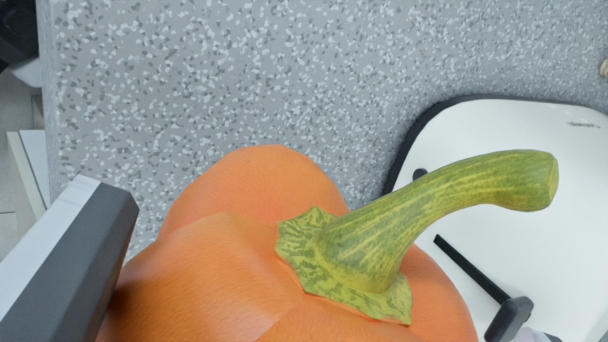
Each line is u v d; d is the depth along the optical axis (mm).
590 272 311
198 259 81
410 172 404
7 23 763
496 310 360
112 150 298
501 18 392
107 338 81
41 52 279
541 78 461
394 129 405
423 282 105
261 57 311
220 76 305
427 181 89
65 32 250
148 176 320
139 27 266
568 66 470
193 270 80
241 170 101
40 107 1035
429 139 391
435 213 89
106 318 82
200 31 283
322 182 110
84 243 59
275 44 310
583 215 320
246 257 82
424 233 401
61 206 64
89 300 53
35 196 822
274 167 103
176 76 291
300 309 78
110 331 81
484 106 401
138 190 322
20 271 50
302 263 87
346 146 390
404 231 89
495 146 364
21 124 1093
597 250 310
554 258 324
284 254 86
